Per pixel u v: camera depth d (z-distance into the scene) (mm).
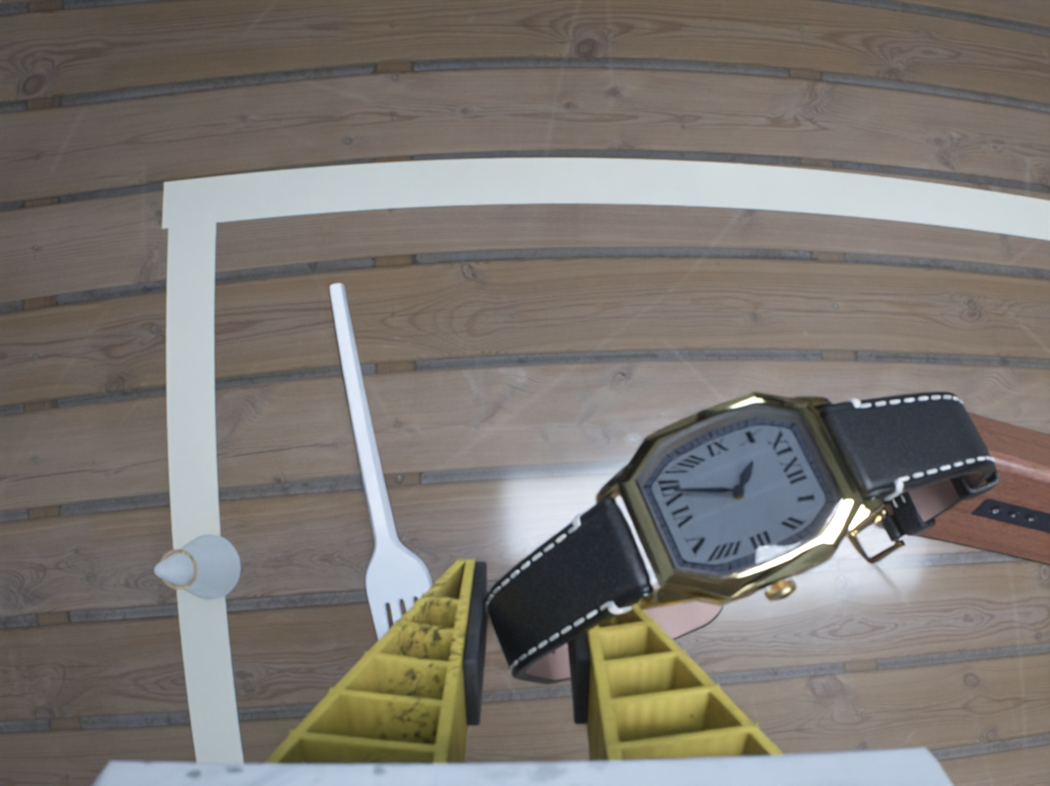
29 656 371
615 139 392
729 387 416
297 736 84
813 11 400
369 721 95
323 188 371
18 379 355
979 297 433
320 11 358
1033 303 439
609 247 399
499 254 390
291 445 384
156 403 370
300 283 376
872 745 450
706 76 395
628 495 97
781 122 405
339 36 362
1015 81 423
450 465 398
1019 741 466
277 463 384
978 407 440
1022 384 443
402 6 365
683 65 393
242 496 383
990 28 417
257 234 369
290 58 359
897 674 448
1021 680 462
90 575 373
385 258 381
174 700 387
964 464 104
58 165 345
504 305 394
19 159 341
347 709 94
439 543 402
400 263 383
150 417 370
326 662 398
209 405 375
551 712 420
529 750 420
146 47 345
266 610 391
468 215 385
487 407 398
